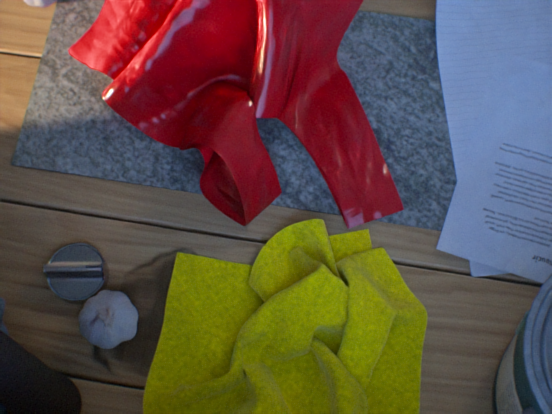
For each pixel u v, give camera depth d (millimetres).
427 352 1042
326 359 1017
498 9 1148
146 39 1103
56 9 1173
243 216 1075
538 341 848
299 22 1077
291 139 1113
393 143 1106
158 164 1111
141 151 1117
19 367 871
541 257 1062
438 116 1113
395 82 1127
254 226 1089
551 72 1121
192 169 1108
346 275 1041
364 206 1078
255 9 1069
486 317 1049
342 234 1081
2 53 1171
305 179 1099
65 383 1001
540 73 1121
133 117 1108
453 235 1071
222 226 1091
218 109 1073
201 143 1044
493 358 1037
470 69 1127
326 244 1056
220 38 1089
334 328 1025
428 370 1036
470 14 1145
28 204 1115
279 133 1115
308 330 1017
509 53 1130
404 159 1100
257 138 1069
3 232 1100
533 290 1055
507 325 1046
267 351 1035
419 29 1144
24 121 1133
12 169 1120
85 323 1030
